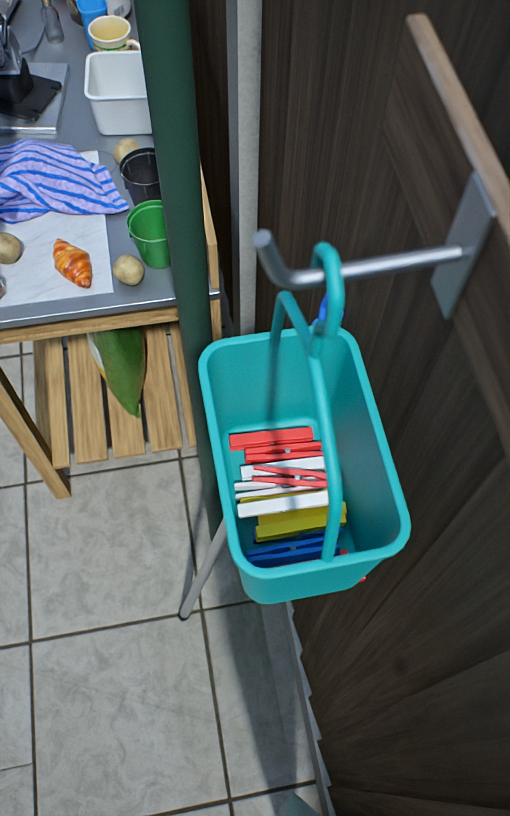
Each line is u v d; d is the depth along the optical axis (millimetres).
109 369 1690
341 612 1018
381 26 494
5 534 1922
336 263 288
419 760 715
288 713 1724
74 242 1302
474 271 297
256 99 1003
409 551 639
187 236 822
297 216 901
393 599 687
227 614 1833
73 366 1929
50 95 1465
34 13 1636
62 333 1368
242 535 552
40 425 1840
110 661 1772
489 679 470
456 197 303
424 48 316
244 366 513
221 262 2134
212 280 1241
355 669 969
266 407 574
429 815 689
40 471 1792
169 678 1756
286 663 1779
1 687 1735
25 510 1958
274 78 875
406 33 329
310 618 1403
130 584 1866
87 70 1390
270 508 537
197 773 1657
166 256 1251
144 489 1996
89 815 1610
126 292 1255
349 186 634
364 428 480
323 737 1525
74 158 1357
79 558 1896
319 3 649
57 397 1881
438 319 480
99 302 1243
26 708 1714
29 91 1468
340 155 634
